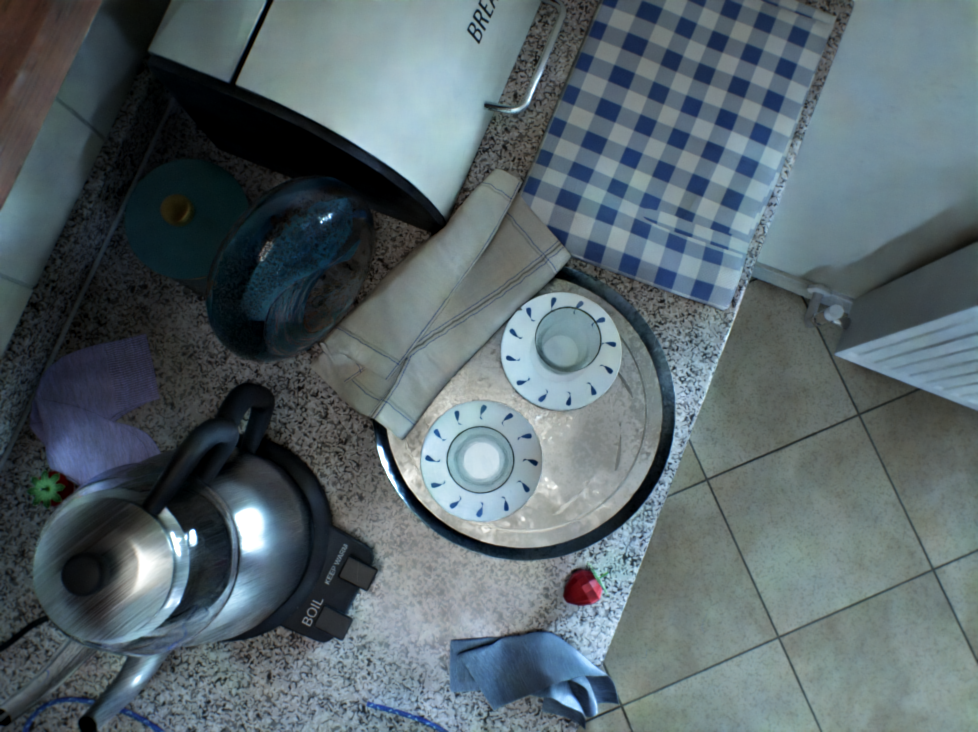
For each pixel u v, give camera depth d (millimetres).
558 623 775
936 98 951
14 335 757
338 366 794
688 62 830
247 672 770
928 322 1221
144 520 524
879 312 1418
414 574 780
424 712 766
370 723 765
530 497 771
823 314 1527
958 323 1190
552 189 799
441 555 782
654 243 786
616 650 1644
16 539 785
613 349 788
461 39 725
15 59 313
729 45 831
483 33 744
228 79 649
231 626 637
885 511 1673
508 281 784
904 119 1014
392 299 784
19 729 765
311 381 801
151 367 800
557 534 780
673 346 804
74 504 537
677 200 813
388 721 765
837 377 1704
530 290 782
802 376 1705
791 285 1689
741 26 833
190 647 773
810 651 1642
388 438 791
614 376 783
